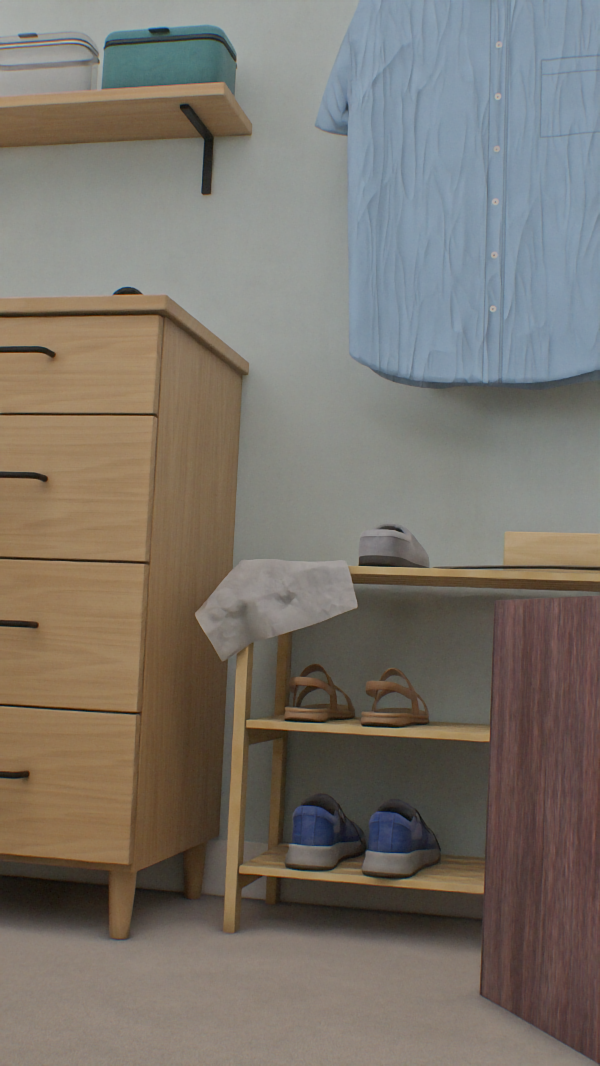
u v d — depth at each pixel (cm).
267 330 235.5
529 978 155.3
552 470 221.7
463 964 183.5
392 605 225.6
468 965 183.0
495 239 213.3
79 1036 141.2
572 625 152.1
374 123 217.6
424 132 217.9
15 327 197.5
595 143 209.5
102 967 172.2
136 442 191.3
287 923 206.1
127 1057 134.8
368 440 229.4
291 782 226.5
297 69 239.2
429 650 223.4
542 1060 140.2
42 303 195.6
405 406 228.5
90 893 222.8
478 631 221.9
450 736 192.8
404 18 220.7
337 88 220.6
